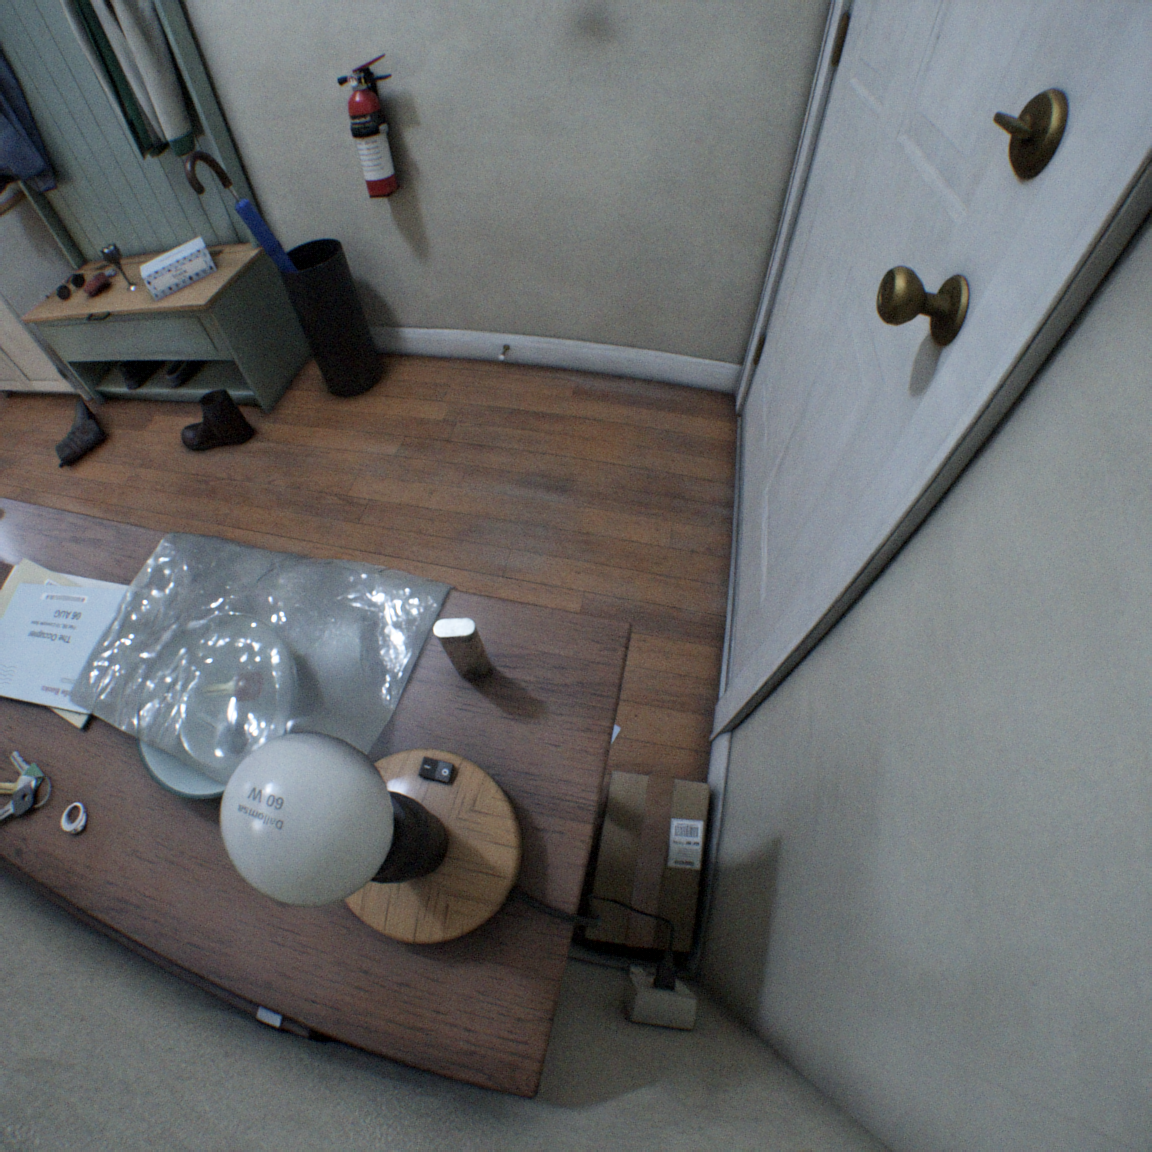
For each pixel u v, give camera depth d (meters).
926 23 0.406
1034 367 0.272
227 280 1.303
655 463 1.517
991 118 0.315
